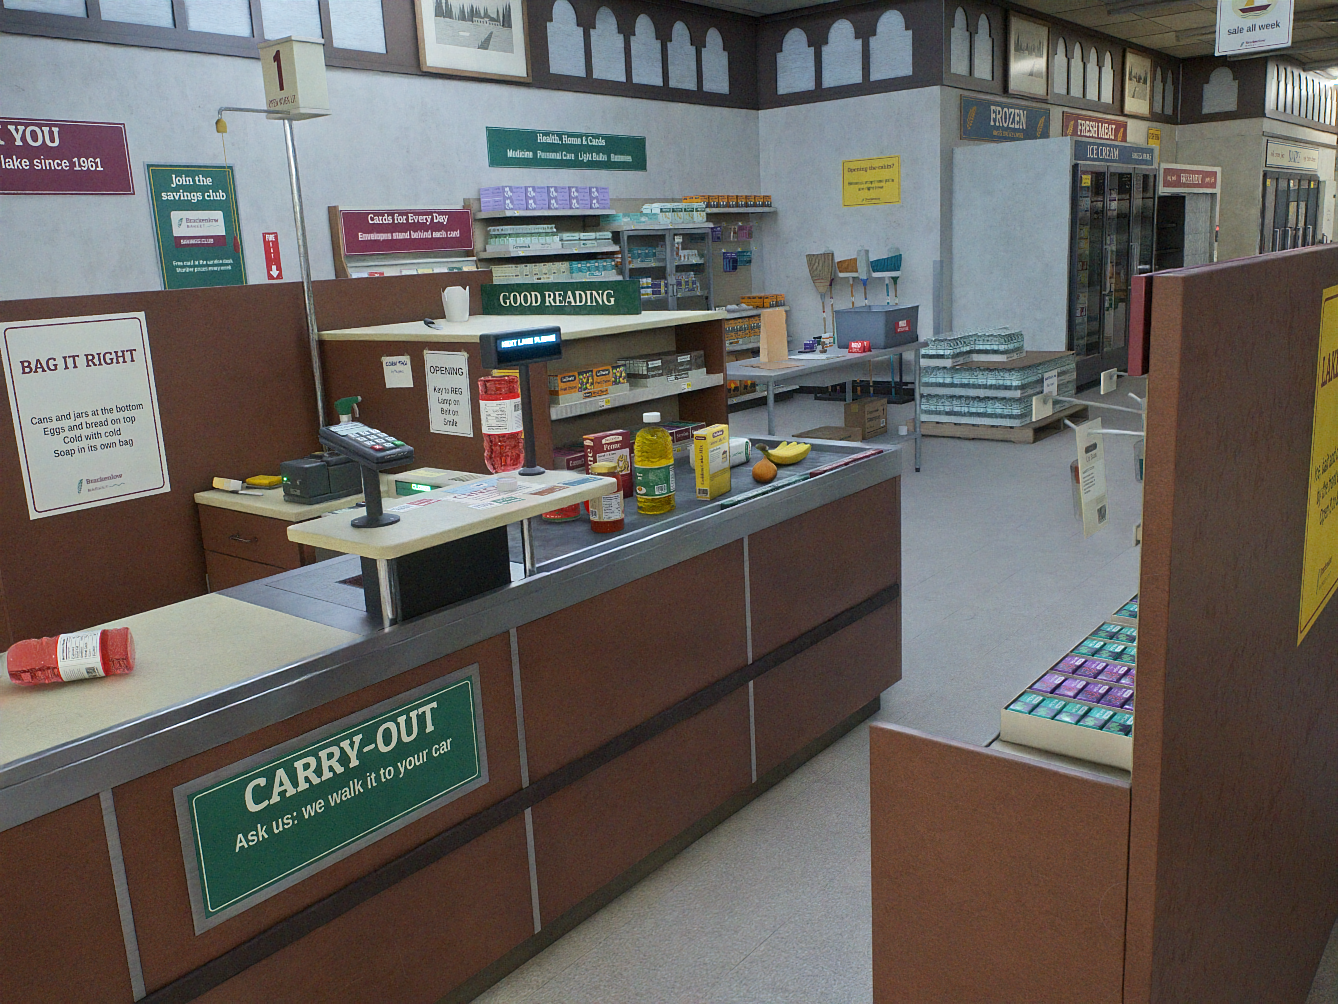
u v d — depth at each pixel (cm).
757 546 300.1
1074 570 517.5
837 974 242.6
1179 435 112.9
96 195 636.8
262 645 210.4
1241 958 166.6
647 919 266.0
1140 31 1306.0
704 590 283.2
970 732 356.1
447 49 811.9
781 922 262.1
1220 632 135.4
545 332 243.3
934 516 629.1
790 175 1116.9
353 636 212.8
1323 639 199.3
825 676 335.3
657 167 1013.0
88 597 337.4
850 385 767.9
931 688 392.1
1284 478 157.4
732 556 291.4
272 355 377.3
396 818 212.2
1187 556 119.8
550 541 275.1
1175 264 1398.5
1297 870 201.1
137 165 653.0
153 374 346.4
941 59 996.3
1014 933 134.8
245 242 709.9
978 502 656.1
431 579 225.4
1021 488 685.7
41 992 164.0
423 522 206.5
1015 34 1106.4
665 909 269.7
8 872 158.8
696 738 286.5
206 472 362.9
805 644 322.1
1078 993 131.0
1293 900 200.8
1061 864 129.2
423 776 216.4
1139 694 119.6
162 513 352.8
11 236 604.5
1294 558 169.4
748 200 1066.1
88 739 165.6
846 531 336.9
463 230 831.9
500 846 235.1
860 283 1091.8
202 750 179.8
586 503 293.2
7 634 324.1
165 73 660.6
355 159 766.8
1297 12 1232.3
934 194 1027.0
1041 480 704.4
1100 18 1208.8
